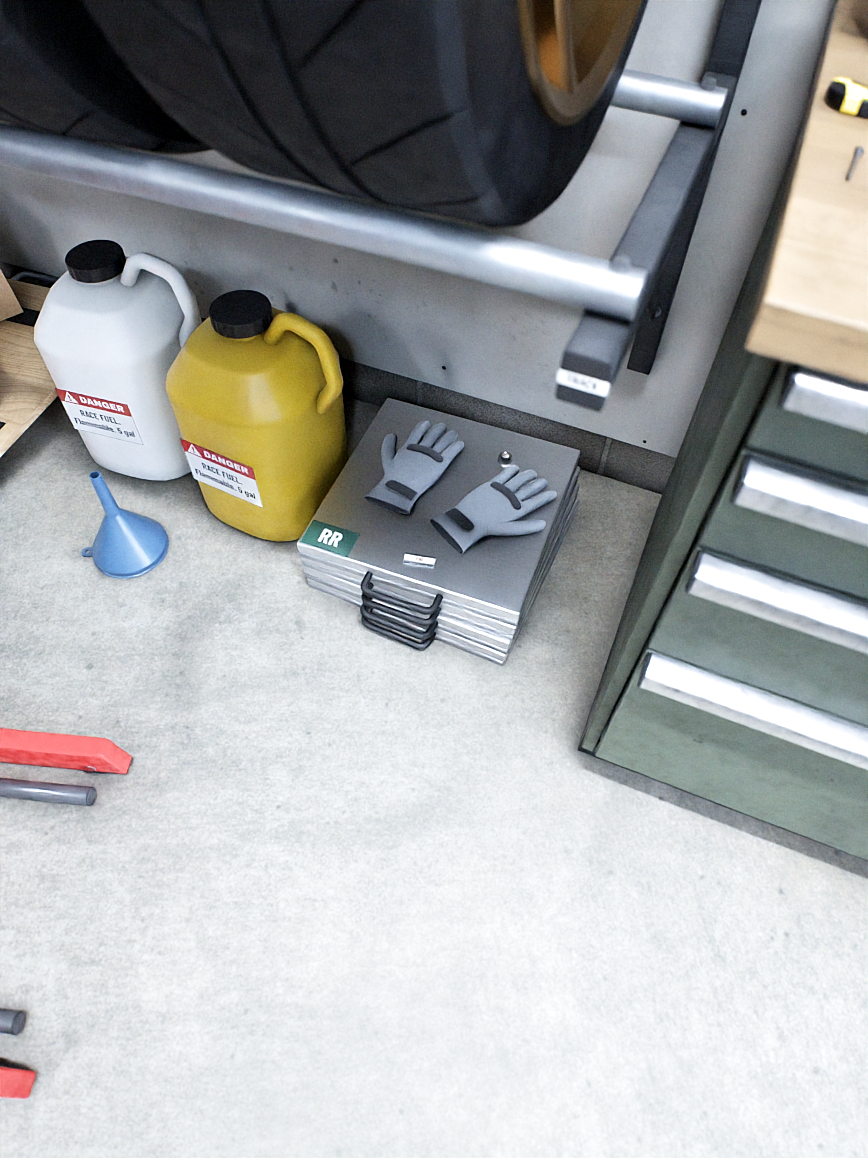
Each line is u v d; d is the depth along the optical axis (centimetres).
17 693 121.6
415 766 116.0
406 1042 94.3
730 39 85.3
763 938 102.2
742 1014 96.7
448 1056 93.5
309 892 104.8
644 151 102.8
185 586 134.7
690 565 67.7
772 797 93.6
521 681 125.0
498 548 122.0
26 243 168.0
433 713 121.3
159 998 96.5
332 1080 91.6
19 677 123.3
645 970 99.7
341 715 120.7
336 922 102.6
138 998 96.4
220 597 133.5
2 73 52.0
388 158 46.9
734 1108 90.4
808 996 97.9
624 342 57.8
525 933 102.3
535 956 100.6
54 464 151.5
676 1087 91.8
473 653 127.2
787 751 84.4
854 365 44.6
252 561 138.2
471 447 135.2
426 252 59.5
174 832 109.2
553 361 136.3
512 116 47.2
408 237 59.4
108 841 108.2
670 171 73.2
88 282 121.8
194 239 147.6
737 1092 91.5
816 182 52.5
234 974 98.4
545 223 116.7
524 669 126.3
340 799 112.7
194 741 117.6
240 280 151.3
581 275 56.3
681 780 99.7
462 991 97.9
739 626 71.4
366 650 127.8
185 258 152.5
